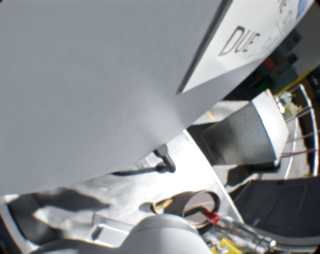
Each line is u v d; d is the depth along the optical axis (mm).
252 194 968
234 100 1698
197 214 234
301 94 3299
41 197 185
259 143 622
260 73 1819
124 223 218
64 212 193
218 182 292
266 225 419
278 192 627
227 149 987
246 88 1903
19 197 109
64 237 154
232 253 189
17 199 96
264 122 551
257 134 623
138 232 62
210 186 286
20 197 113
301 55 635
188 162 301
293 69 986
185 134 326
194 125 1416
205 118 1475
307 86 2587
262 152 608
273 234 276
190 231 63
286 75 1219
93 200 229
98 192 240
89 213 213
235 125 805
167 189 270
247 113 657
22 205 103
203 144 1353
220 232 203
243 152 799
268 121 565
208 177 294
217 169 1274
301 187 372
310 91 2462
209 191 253
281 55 1094
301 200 273
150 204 251
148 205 250
